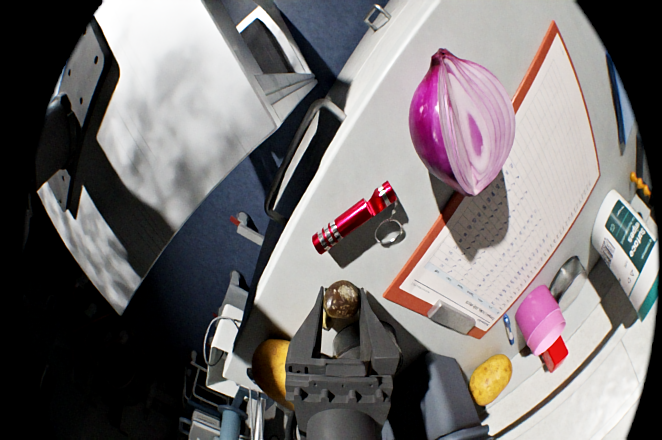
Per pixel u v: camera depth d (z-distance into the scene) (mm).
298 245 200
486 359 378
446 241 202
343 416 145
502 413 382
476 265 223
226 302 1313
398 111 141
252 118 129
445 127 99
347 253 209
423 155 117
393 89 132
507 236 202
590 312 252
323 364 154
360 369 153
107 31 54
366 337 188
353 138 152
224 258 1309
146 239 170
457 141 106
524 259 224
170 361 2060
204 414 1229
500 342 346
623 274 136
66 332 1532
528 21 83
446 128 99
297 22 668
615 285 207
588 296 264
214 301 1517
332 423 141
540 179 162
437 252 209
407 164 164
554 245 214
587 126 117
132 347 1883
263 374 226
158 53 87
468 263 220
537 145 143
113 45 65
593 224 200
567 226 197
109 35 57
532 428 270
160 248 178
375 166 164
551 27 75
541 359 335
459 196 176
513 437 297
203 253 1274
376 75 137
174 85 104
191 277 1376
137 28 68
